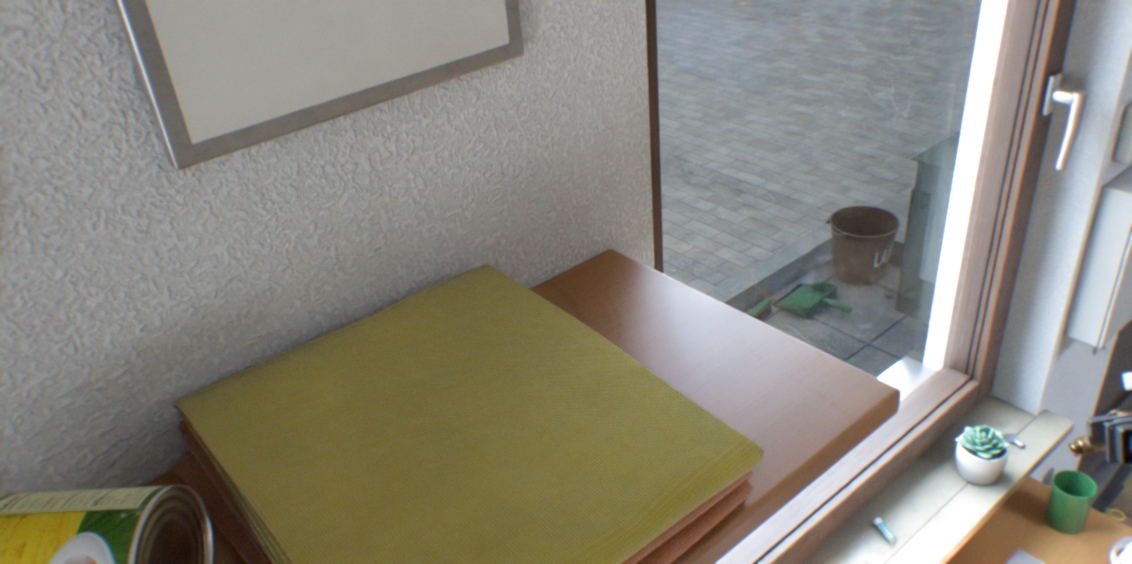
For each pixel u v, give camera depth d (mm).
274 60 482
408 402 494
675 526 435
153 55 441
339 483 444
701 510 445
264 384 519
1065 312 1611
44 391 478
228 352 541
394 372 519
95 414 501
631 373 503
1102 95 1405
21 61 416
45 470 493
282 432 482
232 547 484
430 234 609
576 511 416
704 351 601
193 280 510
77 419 495
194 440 514
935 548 1476
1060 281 1582
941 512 1540
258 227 524
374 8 509
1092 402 1980
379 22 514
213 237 508
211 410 503
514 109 617
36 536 399
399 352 536
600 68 656
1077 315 1610
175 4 439
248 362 552
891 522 1530
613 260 712
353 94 520
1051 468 1947
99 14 430
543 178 658
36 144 433
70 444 497
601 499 422
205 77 461
